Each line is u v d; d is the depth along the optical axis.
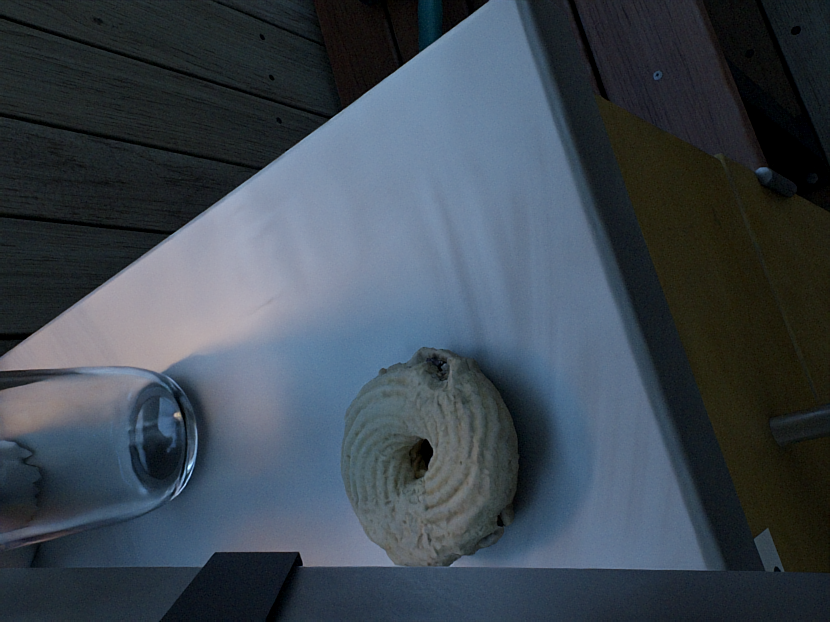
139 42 0.730
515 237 0.208
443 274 0.223
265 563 0.059
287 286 0.267
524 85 0.207
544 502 0.201
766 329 0.324
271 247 0.273
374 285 0.241
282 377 0.268
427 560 0.205
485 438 0.194
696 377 0.239
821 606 0.055
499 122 0.212
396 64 0.833
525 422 0.205
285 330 0.267
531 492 0.203
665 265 0.255
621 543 0.187
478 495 0.194
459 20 0.779
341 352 0.249
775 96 1.009
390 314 0.236
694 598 0.056
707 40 0.622
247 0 0.879
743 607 0.054
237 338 0.284
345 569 0.060
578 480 0.194
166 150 0.715
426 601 0.055
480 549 0.213
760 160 0.598
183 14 0.790
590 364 0.193
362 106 0.245
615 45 0.671
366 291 0.243
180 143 0.724
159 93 0.727
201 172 0.731
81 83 0.663
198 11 0.809
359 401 0.222
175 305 0.310
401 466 0.215
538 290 0.203
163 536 0.311
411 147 0.232
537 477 0.202
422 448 0.227
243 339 0.282
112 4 0.722
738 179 0.387
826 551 0.274
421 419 0.206
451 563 0.207
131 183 0.665
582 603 0.055
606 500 0.190
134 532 0.324
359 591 0.057
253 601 0.052
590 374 0.193
